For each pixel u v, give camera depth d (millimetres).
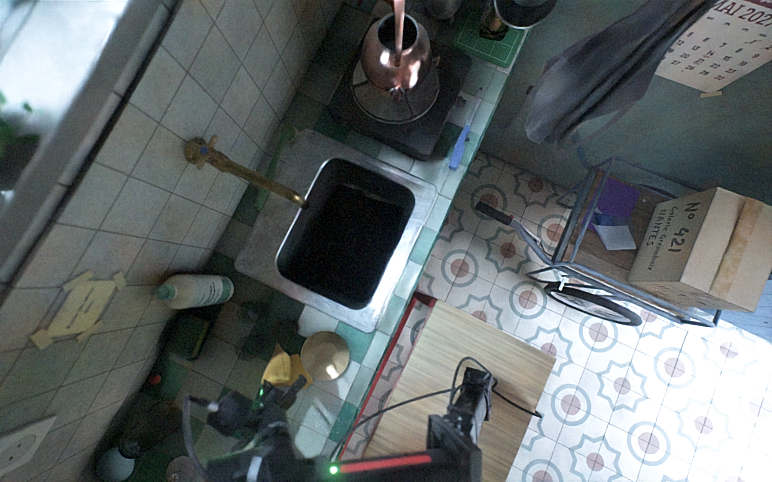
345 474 392
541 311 1671
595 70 674
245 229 855
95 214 497
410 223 851
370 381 814
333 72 900
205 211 742
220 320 831
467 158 871
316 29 852
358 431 1616
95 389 668
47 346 526
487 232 1716
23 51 349
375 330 825
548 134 920
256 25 641
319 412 805
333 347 821
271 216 856
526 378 830
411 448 815
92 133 456
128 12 358
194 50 534
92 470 788
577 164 1486
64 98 344
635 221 1253
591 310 1531
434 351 839
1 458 538
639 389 1628
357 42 909
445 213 856
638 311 1668
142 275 643
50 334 517
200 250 790
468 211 1729
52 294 493
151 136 527
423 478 398
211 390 813
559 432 1609
